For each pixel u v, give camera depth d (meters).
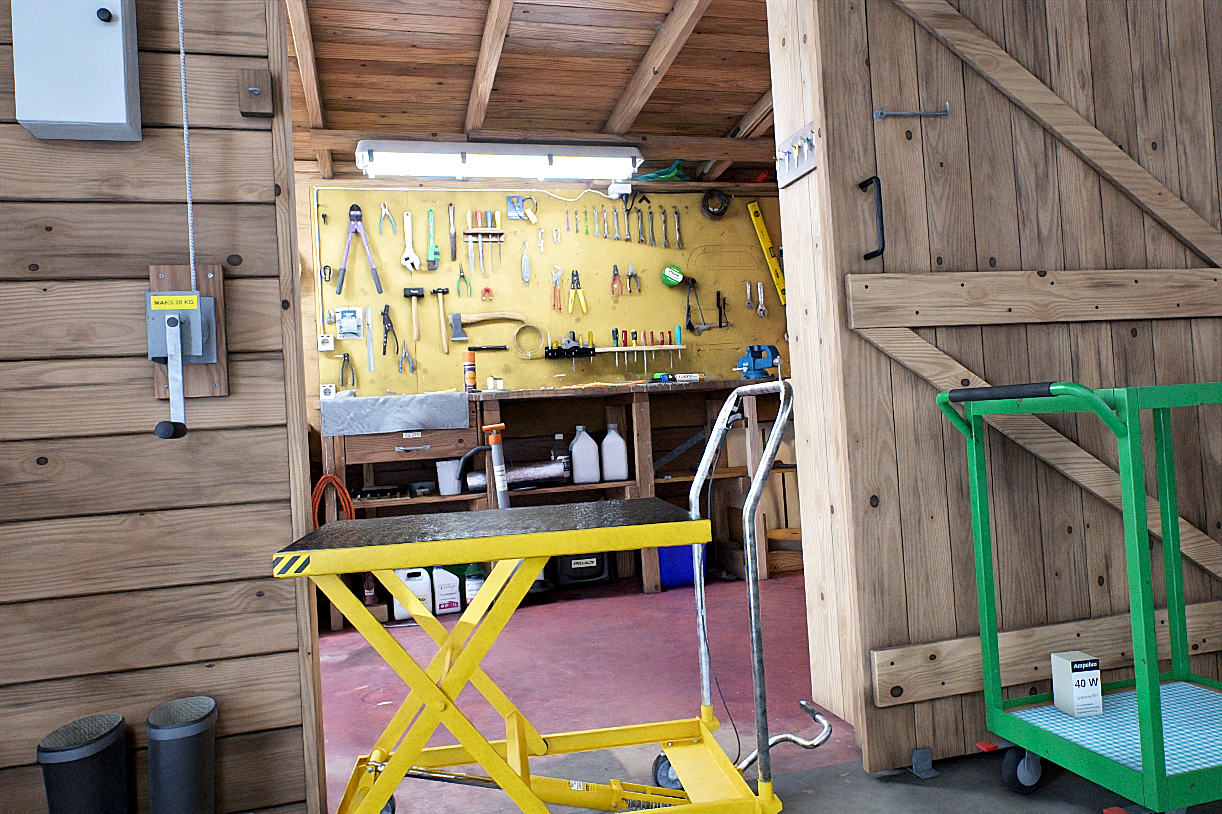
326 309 4.017
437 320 4.150
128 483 1.494
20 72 1.393
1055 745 1.563
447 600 3.695
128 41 1.465
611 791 1.594
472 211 4.216
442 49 3.212
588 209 4.373
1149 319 2.056
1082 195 2.018
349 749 2.172
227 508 1.535
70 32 1.415
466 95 3.595
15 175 1.467
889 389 1.860
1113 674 1.986
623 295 4.404
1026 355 1.958
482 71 3.185
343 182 4.073
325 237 4.029
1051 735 1.571
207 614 1.518
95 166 1.500
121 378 1.498
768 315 4.615
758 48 3.396
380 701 2.546
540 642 3.120
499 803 1.808
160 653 1.496
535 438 4.366
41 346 1.468
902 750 1.834
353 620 1.371
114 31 1.432
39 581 1.453
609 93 3.684
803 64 2.189
